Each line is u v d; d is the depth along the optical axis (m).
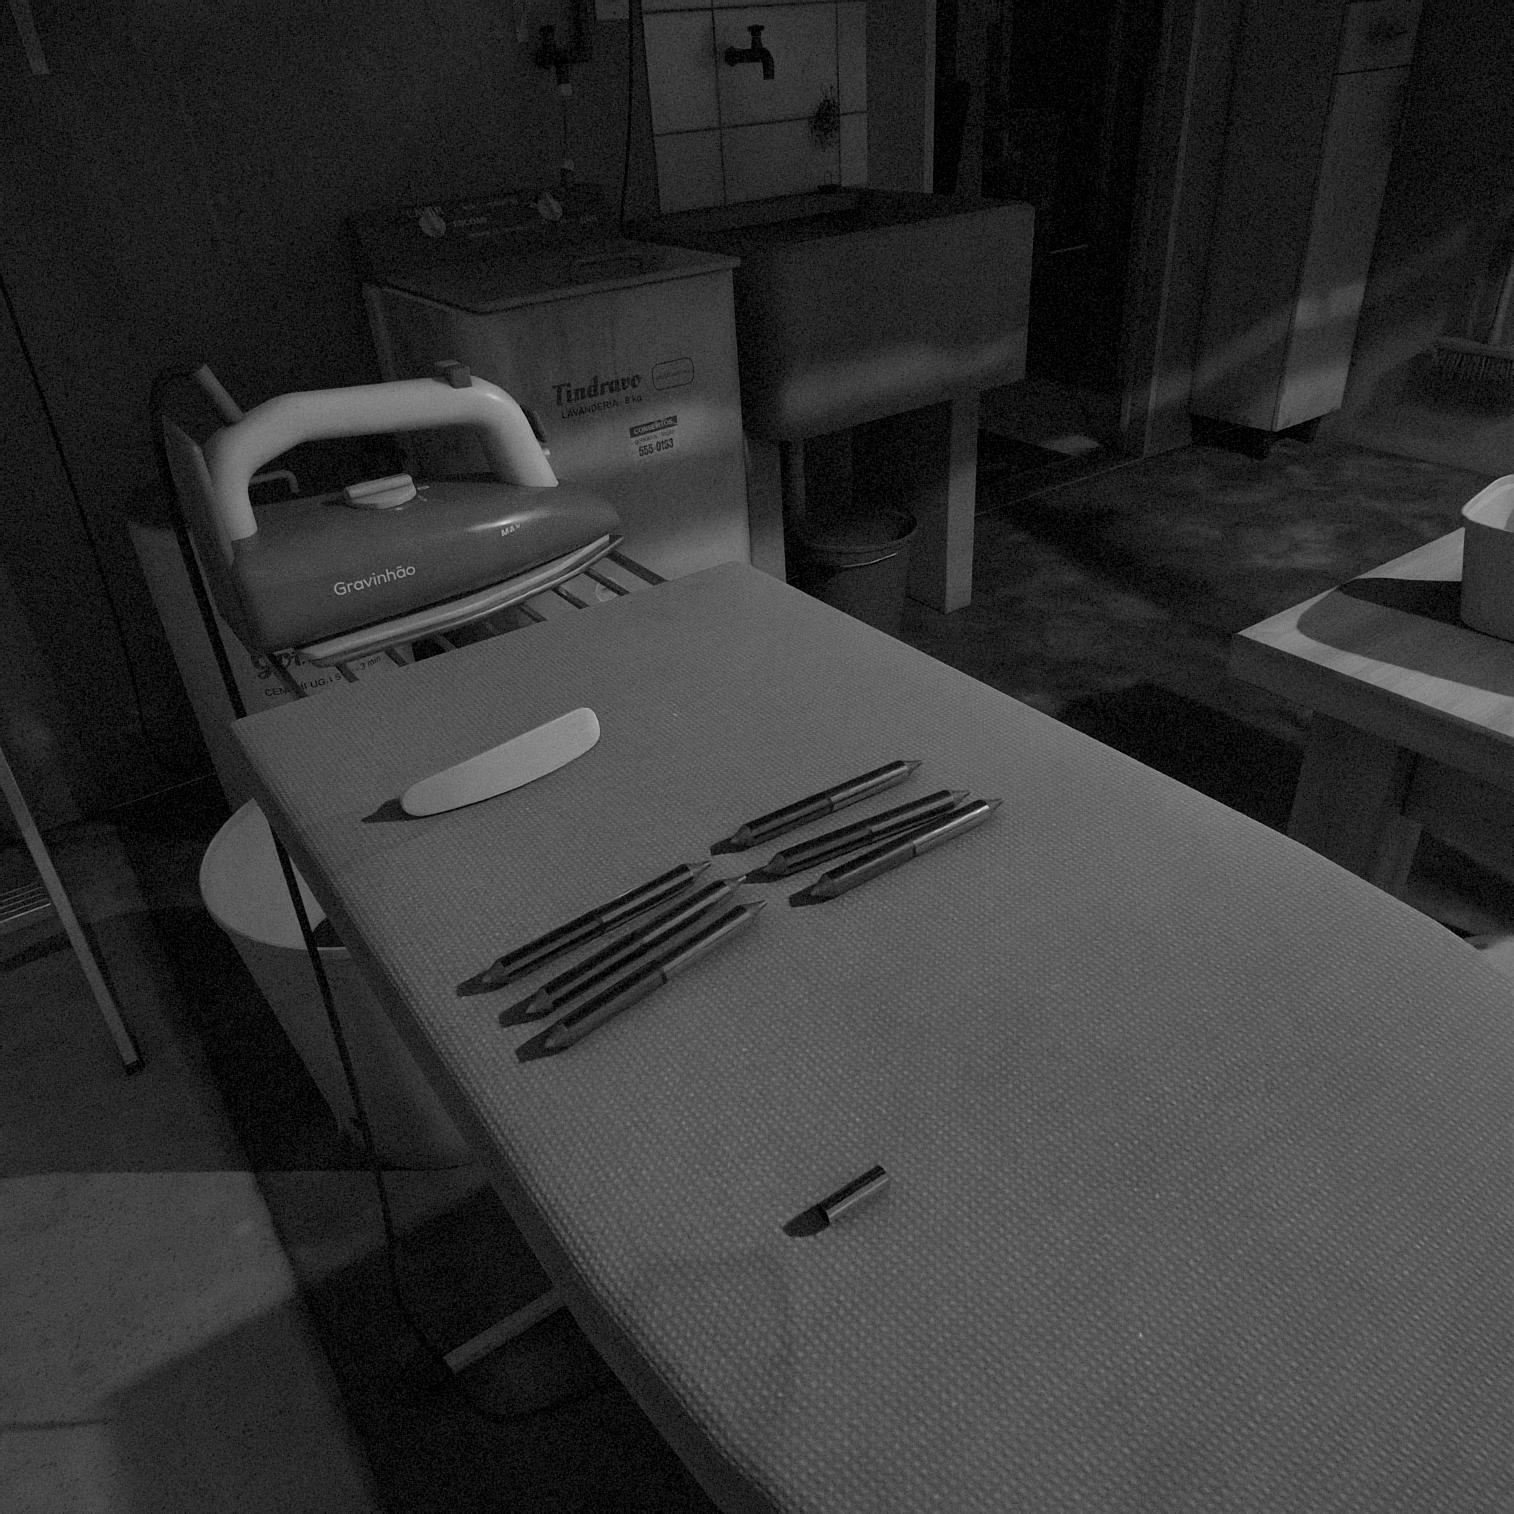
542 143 2.132
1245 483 3.272
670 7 2.158
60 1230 1.376
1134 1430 0.281
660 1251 0.330
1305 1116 0.356
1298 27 2.893
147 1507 1.103
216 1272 1.315
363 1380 1.197
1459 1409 0.280
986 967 0.420
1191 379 3.487
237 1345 1.238
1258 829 0.482
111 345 1.875
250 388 2.018
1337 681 0.666
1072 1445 0.279
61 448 1.827
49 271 1.789
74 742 2.089
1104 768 0.527
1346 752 0.722
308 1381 1.199
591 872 0.482
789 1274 0.322
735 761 0.549
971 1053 0.385
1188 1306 0.306
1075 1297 0.310
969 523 2.580
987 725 0.565
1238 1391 0.287
